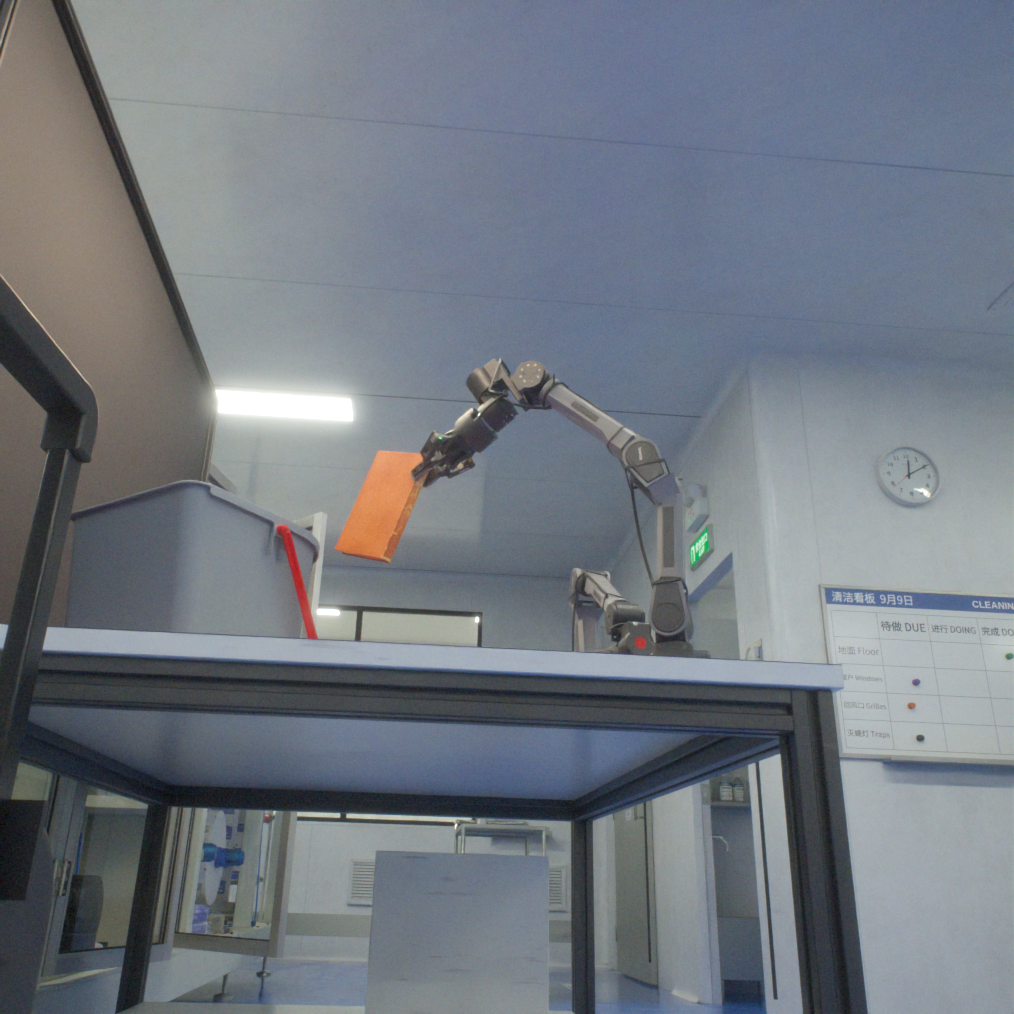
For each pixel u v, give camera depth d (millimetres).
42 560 506
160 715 1315
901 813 3767
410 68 3007
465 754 1600
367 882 6905
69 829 2050
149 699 962
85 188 1642
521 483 6033
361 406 5129
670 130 3219
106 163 1737
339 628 9543
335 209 3643
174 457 2324
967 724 3916
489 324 4352
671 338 4418
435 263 3940
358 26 2865
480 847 7076
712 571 4919
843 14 2778
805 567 4133
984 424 4491
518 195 3541
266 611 1348
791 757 1013
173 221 3737
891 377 4547
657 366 4655
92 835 3133
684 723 1001
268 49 2954
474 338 4466
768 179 3424
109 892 3073
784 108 3115
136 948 2125
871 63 2938
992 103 3070
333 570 7768
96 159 1686
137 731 1461
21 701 484
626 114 3158
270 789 2267
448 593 7800
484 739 1437
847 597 4084
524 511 6475
